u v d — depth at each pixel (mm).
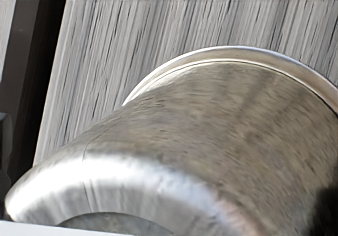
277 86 110
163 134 83
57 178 80
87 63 132
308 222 85
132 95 129
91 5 129
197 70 115
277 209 80
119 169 78
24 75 139
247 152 85
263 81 110
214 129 87
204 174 77
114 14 128
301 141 98
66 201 80
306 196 88
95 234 52
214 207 76
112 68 130
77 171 80
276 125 97
